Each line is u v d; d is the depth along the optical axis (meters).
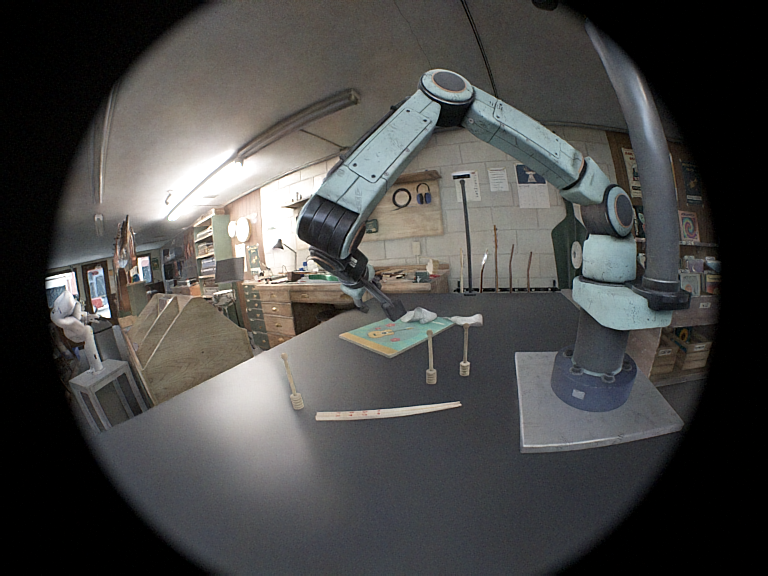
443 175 1.996
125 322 1.263
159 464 0.179
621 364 0.240
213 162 1.734
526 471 0.198
